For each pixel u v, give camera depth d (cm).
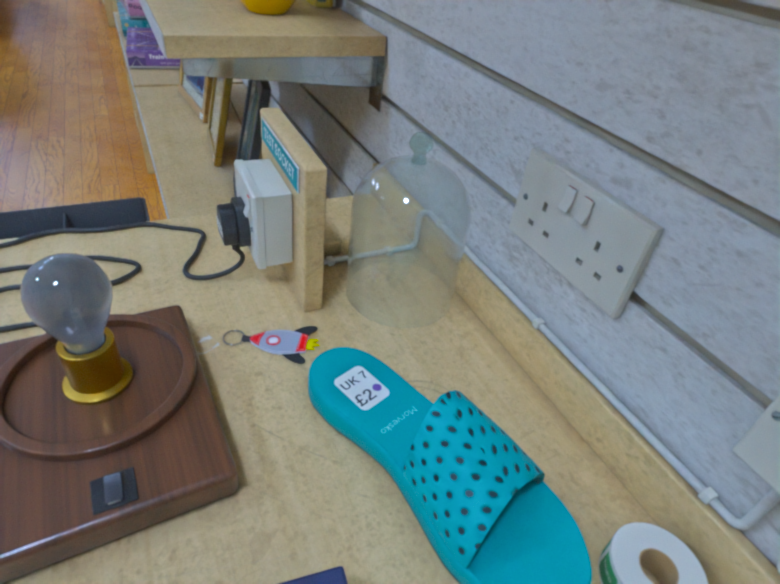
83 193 234.6
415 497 38.4
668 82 34.9
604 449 44.6
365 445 42.4
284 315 55.9
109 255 61.0
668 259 37.4
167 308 50.5
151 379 43.4
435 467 36.3
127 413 40.6
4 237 70.3
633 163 38.5
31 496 34.7
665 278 37.9
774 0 28.5
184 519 37.5
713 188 34.7
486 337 56.4
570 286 46.8
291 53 64.8
